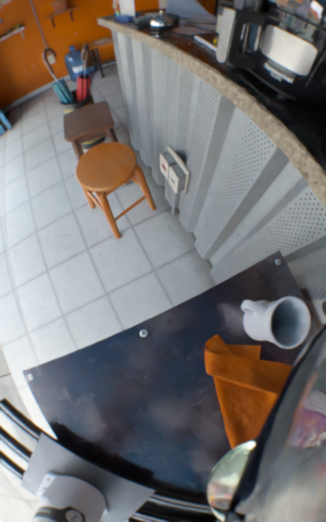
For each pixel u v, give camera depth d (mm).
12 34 847
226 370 360
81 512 167
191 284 1170
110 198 1311
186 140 715
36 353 1033
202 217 976
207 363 363
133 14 418
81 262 1194
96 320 1105
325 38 115
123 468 301
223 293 416
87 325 1096
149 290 1157
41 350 1042
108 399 352
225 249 900
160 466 306
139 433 332
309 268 439
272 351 382
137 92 778
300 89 223
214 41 349
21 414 318
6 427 853
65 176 1365
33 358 1024
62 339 1068
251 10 140
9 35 781
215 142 527
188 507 242
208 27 413
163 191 1329
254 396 353
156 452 318
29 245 1218
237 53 238
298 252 426
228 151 527
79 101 1071
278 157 350
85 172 846
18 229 1249
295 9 100
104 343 385
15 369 993
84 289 1151
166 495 262
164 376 370
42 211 1286
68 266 1186
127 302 1137
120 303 1135
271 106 265
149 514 237
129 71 707
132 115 1079
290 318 334
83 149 1437
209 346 381
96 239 1234
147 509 255
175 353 383
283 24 136
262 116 272
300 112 268
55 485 217
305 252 417
